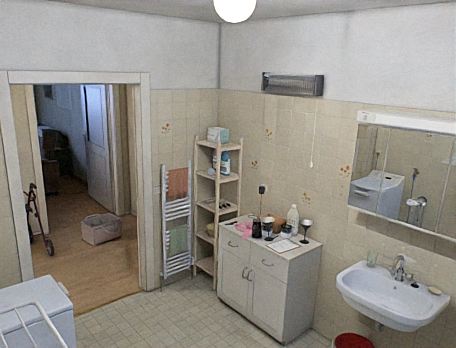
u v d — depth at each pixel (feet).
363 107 8.456
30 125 14.517
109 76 9.634
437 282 7.875
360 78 8.425
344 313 9.804
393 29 7.714
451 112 7.164
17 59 8.255
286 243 9.837
